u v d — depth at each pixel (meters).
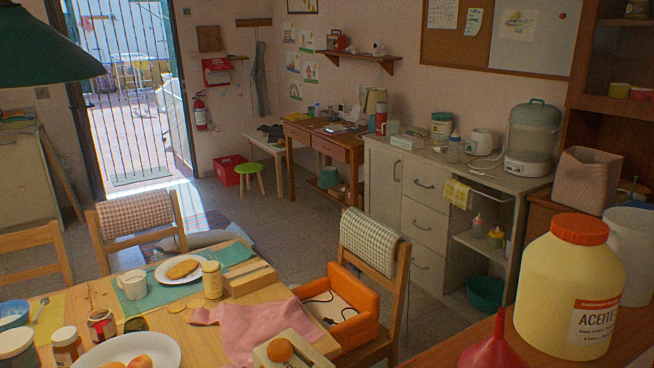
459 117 2.737
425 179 2.485
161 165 5.169
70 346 1.221
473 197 2.437
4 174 3.316
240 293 1.509
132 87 10.343
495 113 2.504
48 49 0.946
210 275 1.452
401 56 3.068
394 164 2.633
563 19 2.061
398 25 3.028
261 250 3.277
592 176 1.690
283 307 1.365
